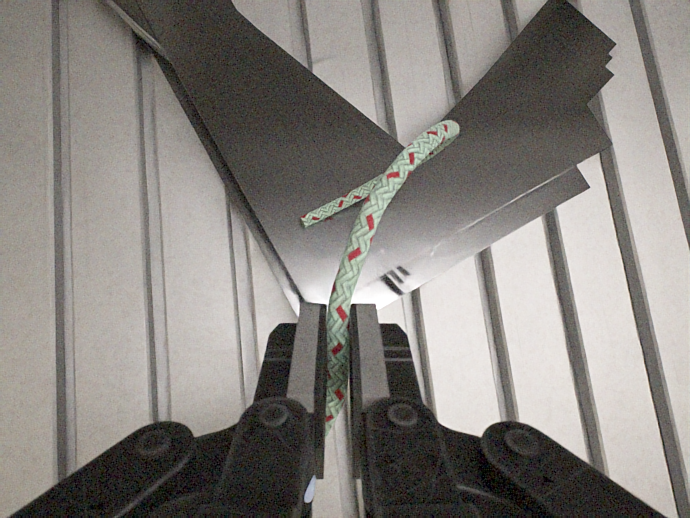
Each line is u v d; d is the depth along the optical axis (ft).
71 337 0.810
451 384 0.828
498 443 0.250
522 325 0.862
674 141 0.975
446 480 0.229
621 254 0.953
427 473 0.232
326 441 0.788
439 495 0.221
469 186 0.775
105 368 0.770
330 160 0.773
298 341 0.338
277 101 0.764
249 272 0.829
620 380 0.864
